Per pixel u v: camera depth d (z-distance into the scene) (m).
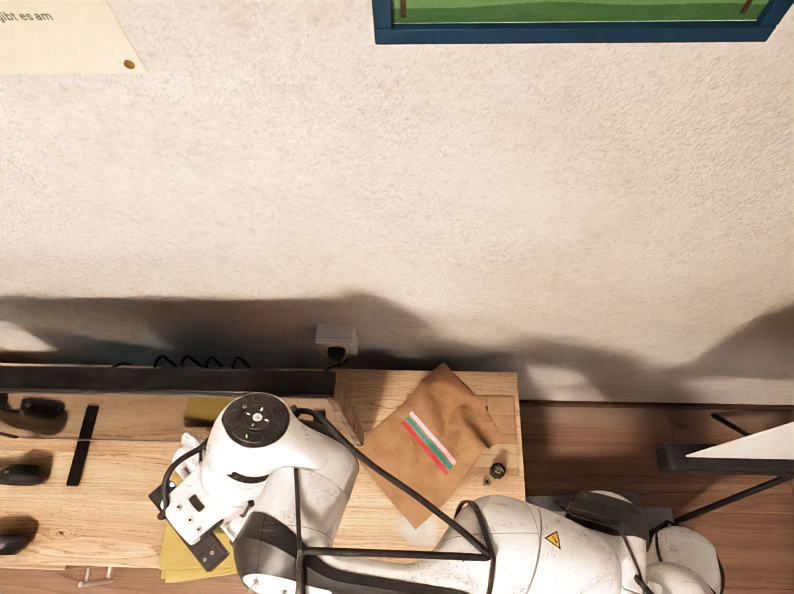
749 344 1.151
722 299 0.945
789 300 0.941
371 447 1.137
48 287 0.978
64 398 0.751
